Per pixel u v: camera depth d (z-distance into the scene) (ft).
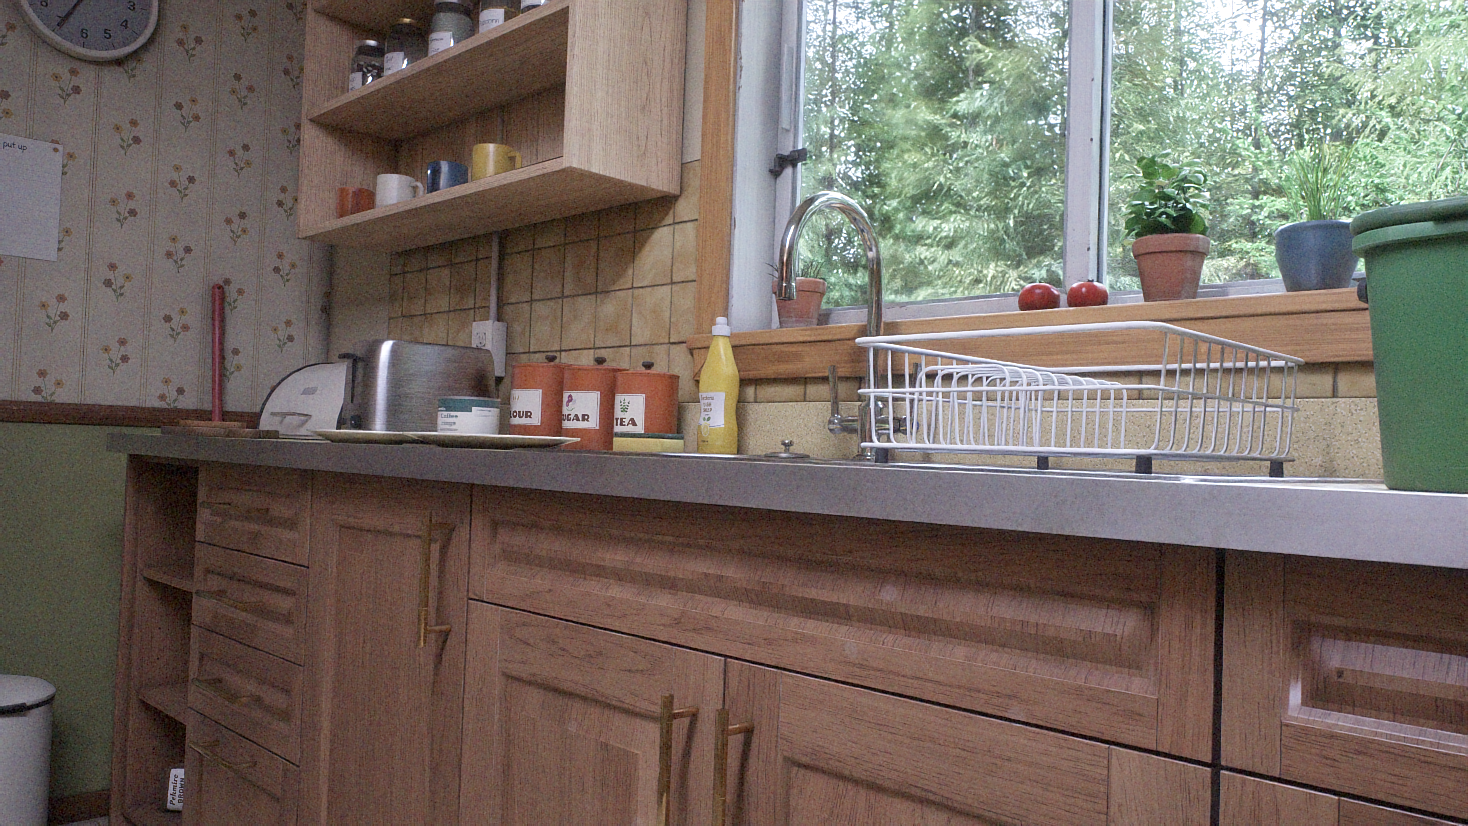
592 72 5.913
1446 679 2.006
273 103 9.255
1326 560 2.153
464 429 5.758
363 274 9.197
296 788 5.360
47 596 8.059
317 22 8.282
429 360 6.514
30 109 7.966
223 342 8.966
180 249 8.721
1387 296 2.260
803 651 3.097
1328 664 2.149
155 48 8.579
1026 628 2.611
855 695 2.960
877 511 2.774
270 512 5.739
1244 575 2.261
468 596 4.363
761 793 3.185
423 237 8.015
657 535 3.562
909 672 2.839
